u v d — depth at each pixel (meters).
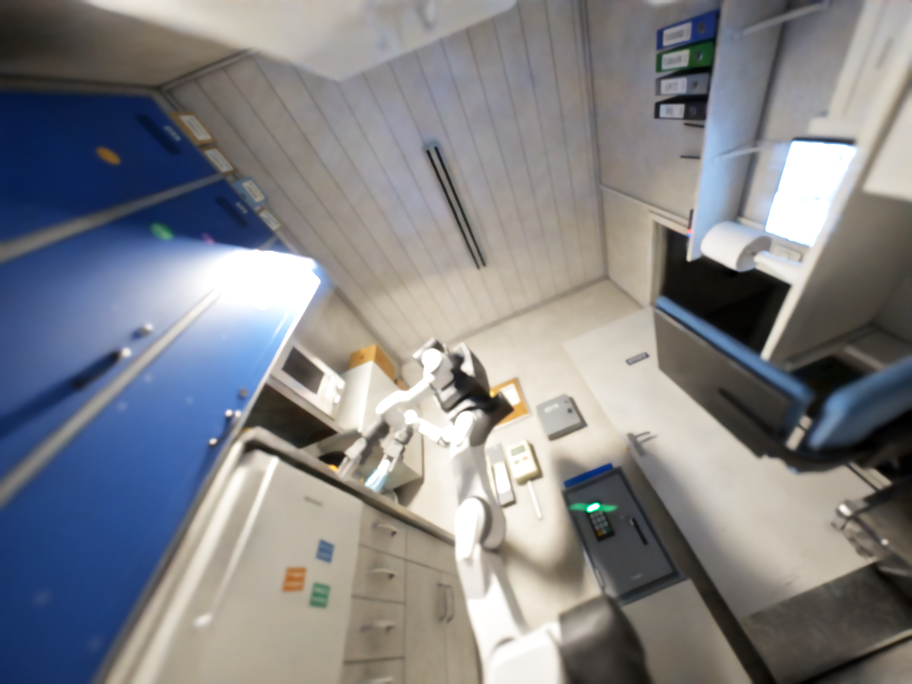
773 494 1.544
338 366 2.320
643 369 2.320
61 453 0.532
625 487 1.575
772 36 1.080
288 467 0.891
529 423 2.425
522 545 1.827
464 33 1.949
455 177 2.459
